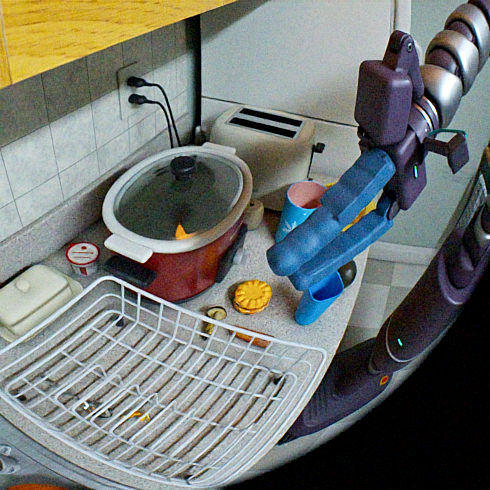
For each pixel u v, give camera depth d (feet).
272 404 0.792
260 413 0.761
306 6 2.335
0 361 1.305
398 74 0.677
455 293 0.566
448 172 2.767
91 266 1.941
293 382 0.847
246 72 2.877
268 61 2.707
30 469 0.699
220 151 2.131
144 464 0.583
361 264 1.489
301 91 2.570
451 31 0.671
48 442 0.761
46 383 1.178
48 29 0.628
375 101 0.746
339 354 2.162
